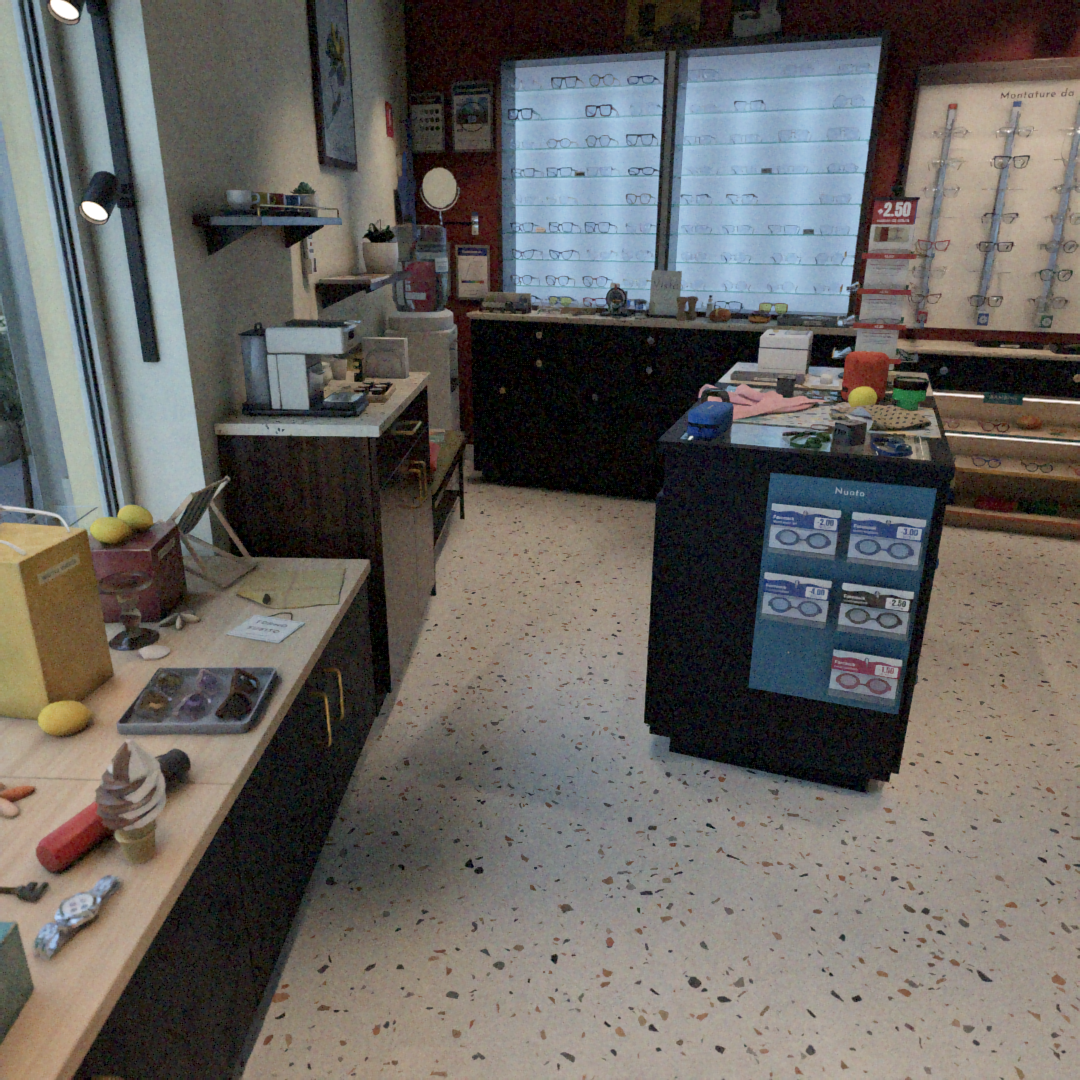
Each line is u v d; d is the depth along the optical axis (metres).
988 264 3.932
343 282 3.101
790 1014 1.585
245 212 2.120
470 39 4.460
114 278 2.009
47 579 1.458
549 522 4.174
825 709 2.123
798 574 2.024
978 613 3.215
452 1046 1.521
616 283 4.397
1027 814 2.123
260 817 1.488
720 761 2.322
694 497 2.067
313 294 3.049
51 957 1.017
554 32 4.305
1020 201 3.827
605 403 4.367
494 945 1.734
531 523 4.159
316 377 2.323
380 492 2.281
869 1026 1.562
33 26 1.783
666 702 2.277
